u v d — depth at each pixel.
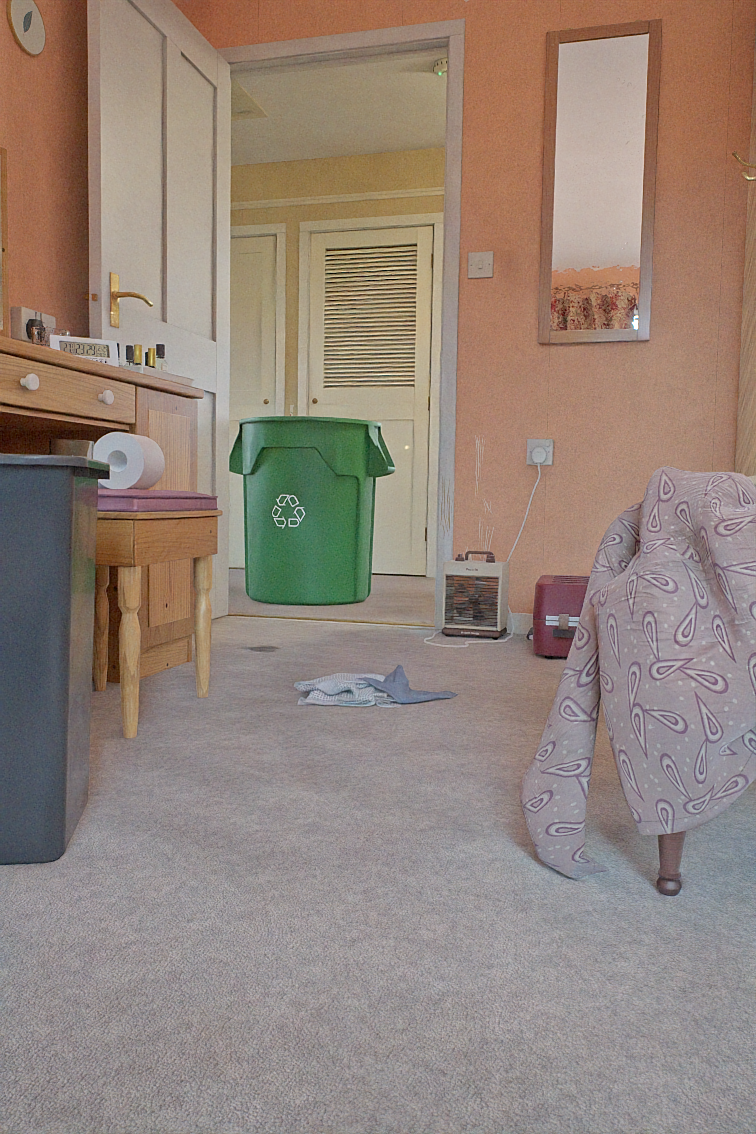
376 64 4.080
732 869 1.128
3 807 1.088
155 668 2.283
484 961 0.893
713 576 0.948
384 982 0.851
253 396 5.430
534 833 1.101
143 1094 0.686
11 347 1.657
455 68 3.012
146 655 2.238
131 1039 0.755
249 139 4.966
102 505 1.644
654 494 1.034
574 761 1.079
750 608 0.902
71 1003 0.807
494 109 3.001
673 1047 0.757
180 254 2.926
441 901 1.024
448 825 1.263
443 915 0.990
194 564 2.003
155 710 1.902
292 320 5.331
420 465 5.189
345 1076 0.712
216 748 1.625
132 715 1.678
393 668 2.417
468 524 3.119
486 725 1.825
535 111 2.967
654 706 0.942
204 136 3.086
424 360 5.141
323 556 3.746
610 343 2.954
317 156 5.197
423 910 1.001
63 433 2.162
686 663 0.932
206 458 3.191
